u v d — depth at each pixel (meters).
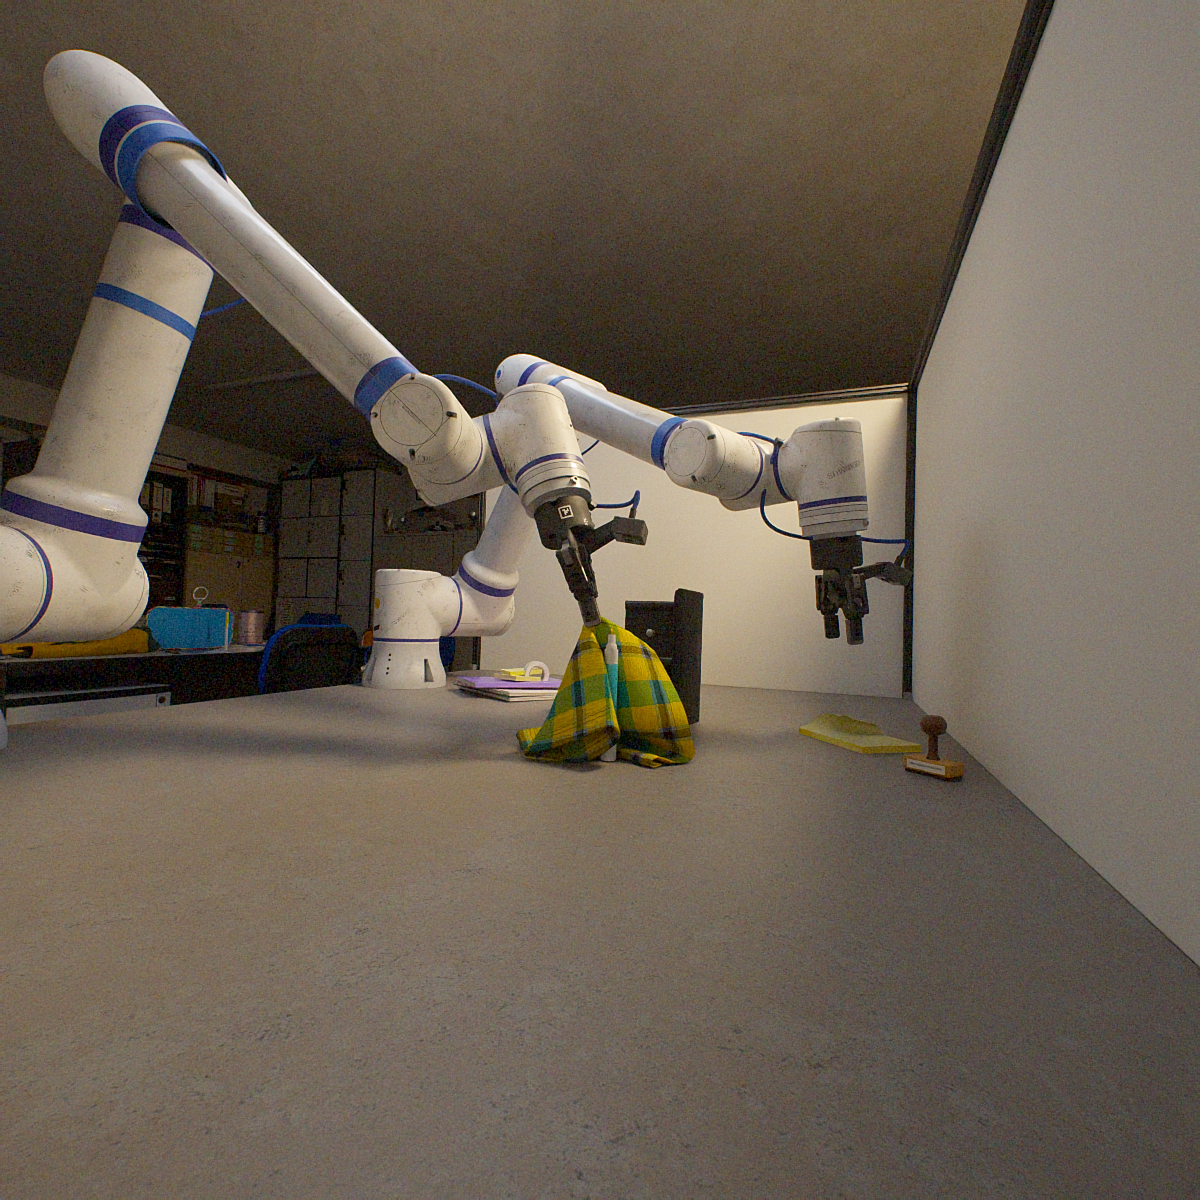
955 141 1.837
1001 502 0.734
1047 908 0.394
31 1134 0.206
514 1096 0.226
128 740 0.802
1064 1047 0.263
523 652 1.950
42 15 1.548
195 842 0.460
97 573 0.863
